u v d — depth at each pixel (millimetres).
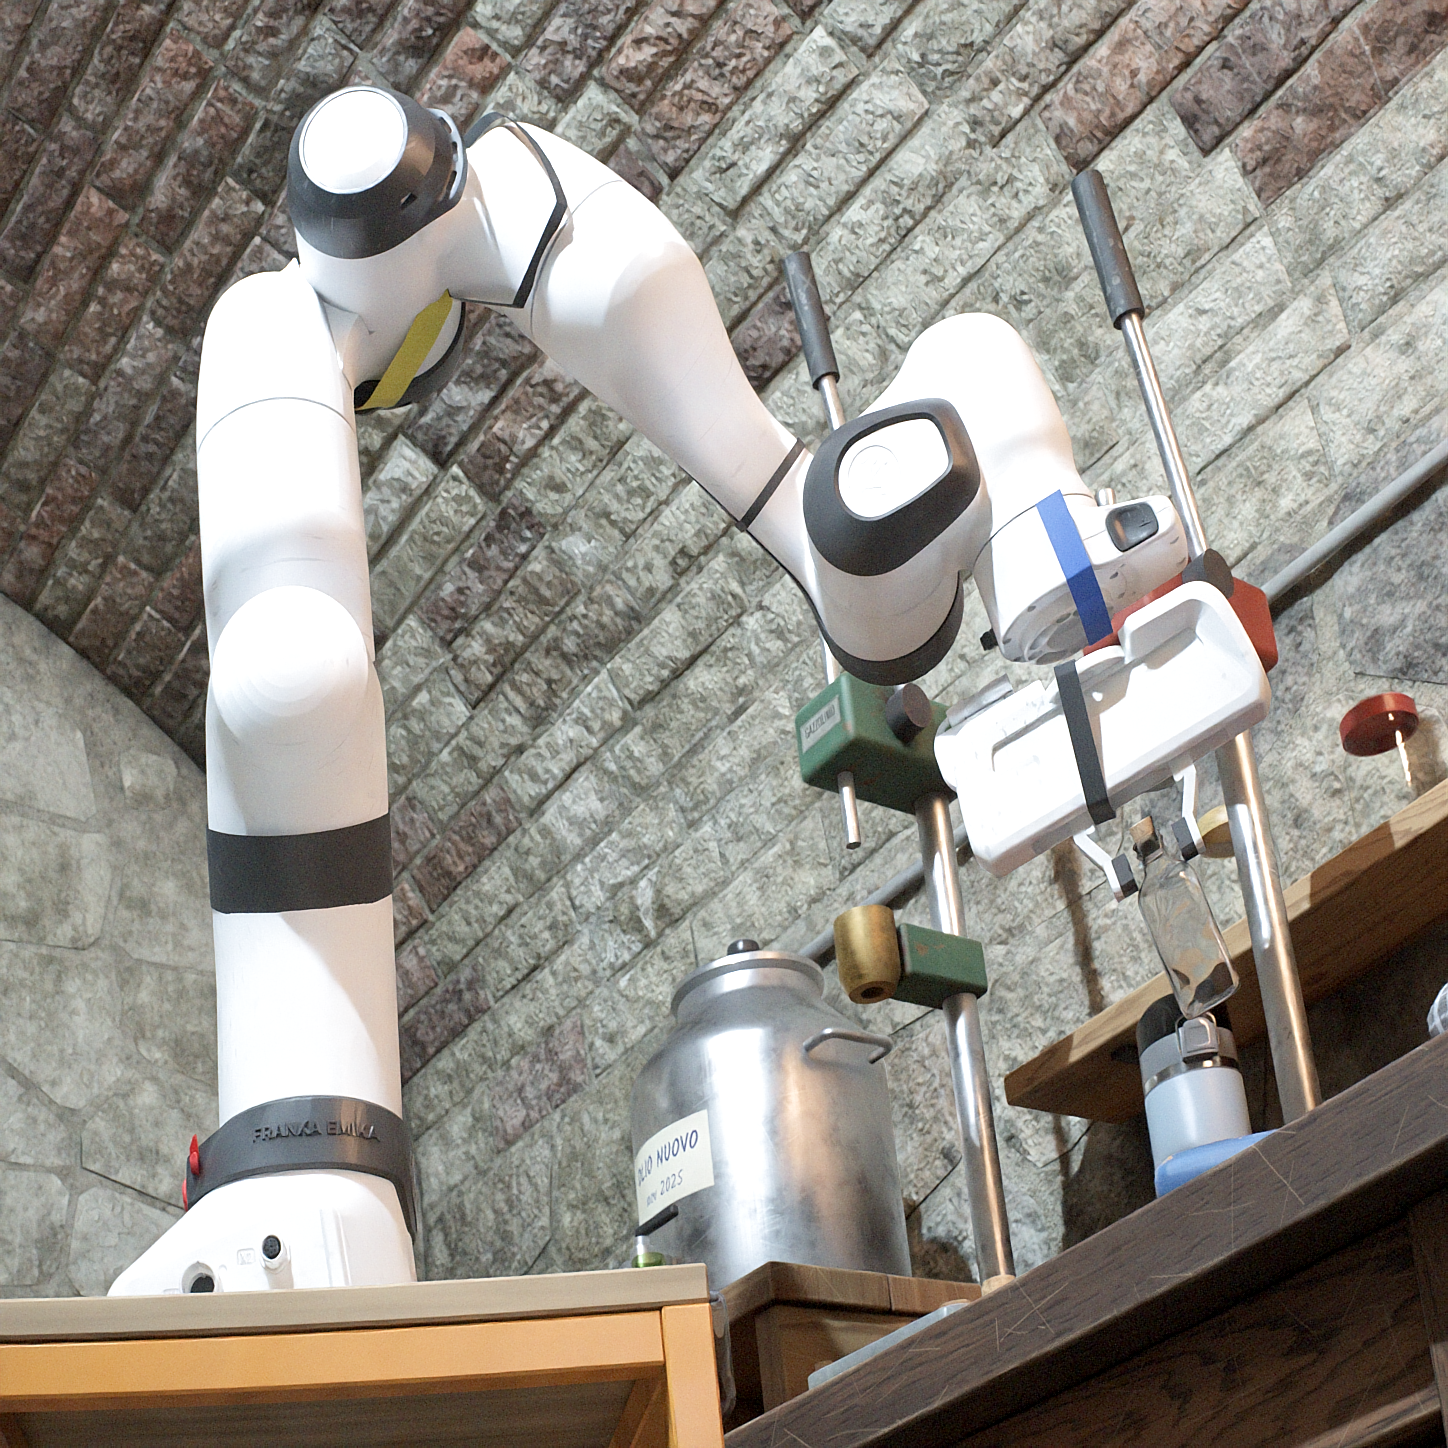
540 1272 2946
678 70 2343
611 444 2641
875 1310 1951
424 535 2842
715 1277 1967
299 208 1402
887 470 1345
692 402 1470
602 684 2806
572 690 2844
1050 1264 1243
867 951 1764
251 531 1352
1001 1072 2272
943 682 2431
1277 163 2054
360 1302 998
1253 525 2101
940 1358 1304
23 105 2535
